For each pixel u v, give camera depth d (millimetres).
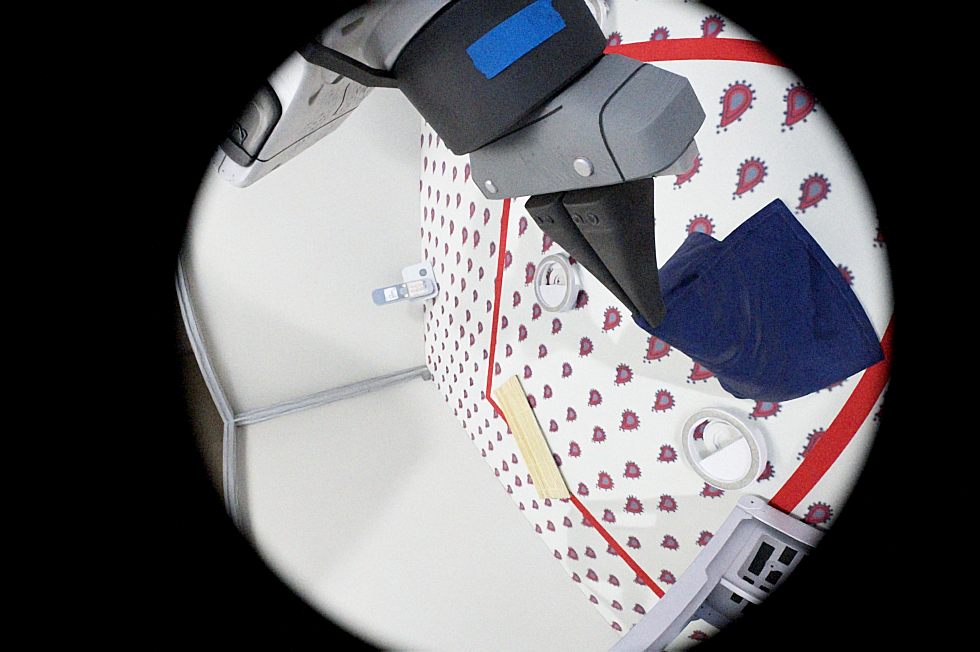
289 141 84
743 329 194
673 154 70
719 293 193
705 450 326
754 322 203
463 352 821
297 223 709
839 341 210
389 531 639
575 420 499
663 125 67
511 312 591
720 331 183
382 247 864
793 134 209
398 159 785
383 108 707
